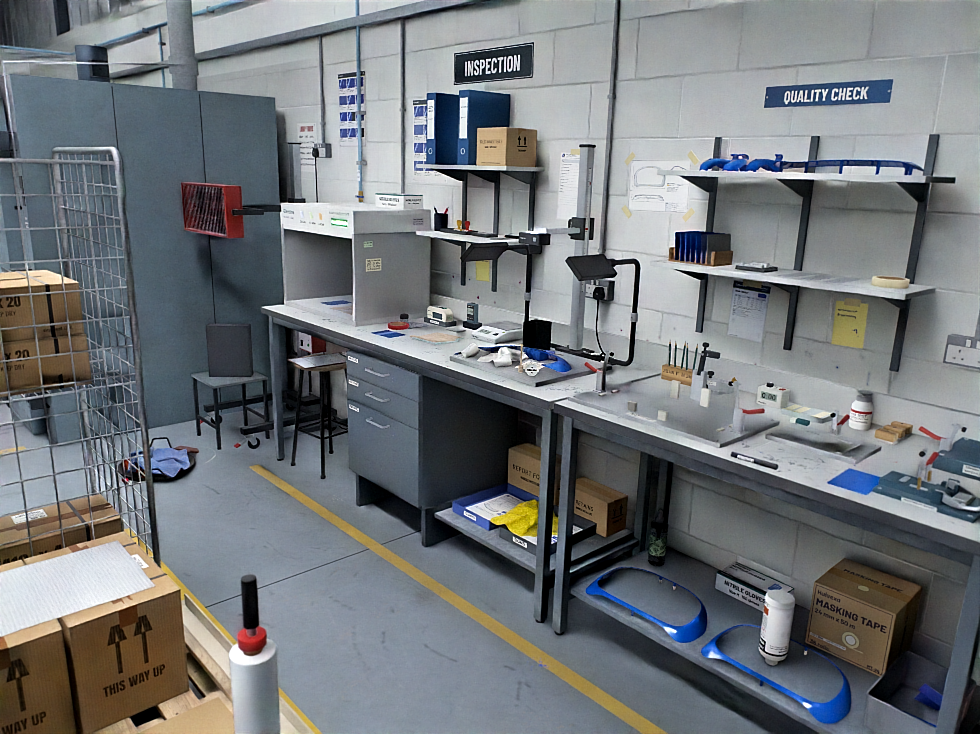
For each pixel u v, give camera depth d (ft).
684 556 10.039
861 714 7.163
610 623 9.528
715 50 8.949
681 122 9.433
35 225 13.773
